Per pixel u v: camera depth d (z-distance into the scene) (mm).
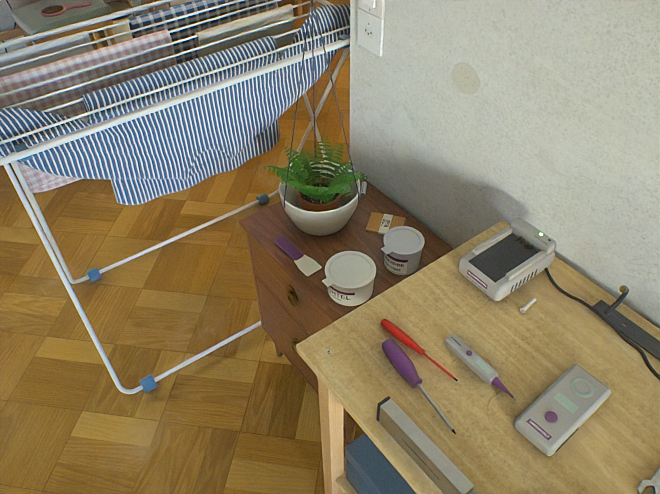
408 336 1006
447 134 1298
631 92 903
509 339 1016
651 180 941
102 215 2446
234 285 2155
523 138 1123
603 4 878
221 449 1704
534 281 1109
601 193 1031
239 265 2226
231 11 1782
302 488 1619
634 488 829
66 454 1702
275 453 1692
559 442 855
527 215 1205
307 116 2950
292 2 3952
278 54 1551
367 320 1051
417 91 1317
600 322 1037
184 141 1527
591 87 956
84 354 1950
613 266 1081
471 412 918
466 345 987
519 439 885
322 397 1095
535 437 863
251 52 1499
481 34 1095
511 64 1069
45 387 1863
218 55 1467
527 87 1062
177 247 2302
